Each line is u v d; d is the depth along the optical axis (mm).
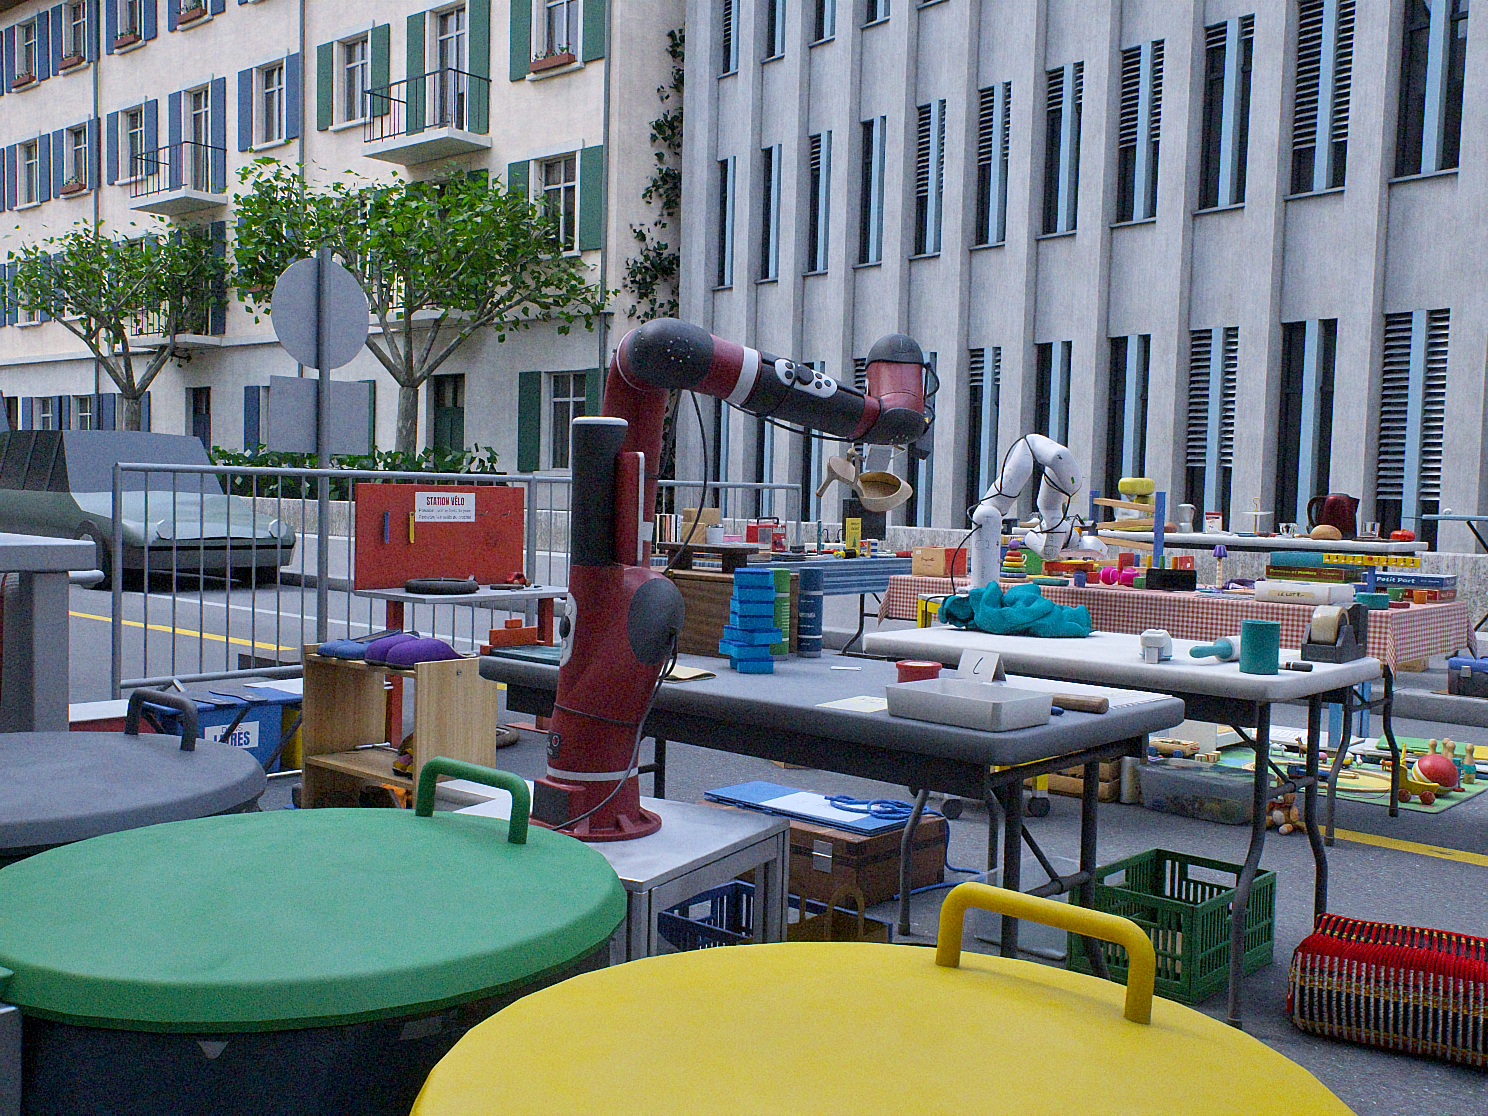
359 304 7946
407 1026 720
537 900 815
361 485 5638
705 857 2001
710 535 6697
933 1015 613
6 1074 698
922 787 2141
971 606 3539
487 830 953
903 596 5410
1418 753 5784
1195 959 3009
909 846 3424
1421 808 5026
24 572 1421
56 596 1453
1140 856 3437
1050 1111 524
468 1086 568
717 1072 550
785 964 695
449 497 5955
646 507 2310
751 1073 549
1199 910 3007
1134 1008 637
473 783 3461
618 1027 608
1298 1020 2872
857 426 2263
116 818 1029
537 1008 652
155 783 1096
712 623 2852
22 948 725
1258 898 3247
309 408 7750
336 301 7838
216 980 689
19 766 1088
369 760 3730
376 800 3798
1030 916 676
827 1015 609
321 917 755
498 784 937
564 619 2111
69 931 741
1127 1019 639
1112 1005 661
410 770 3502
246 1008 683
